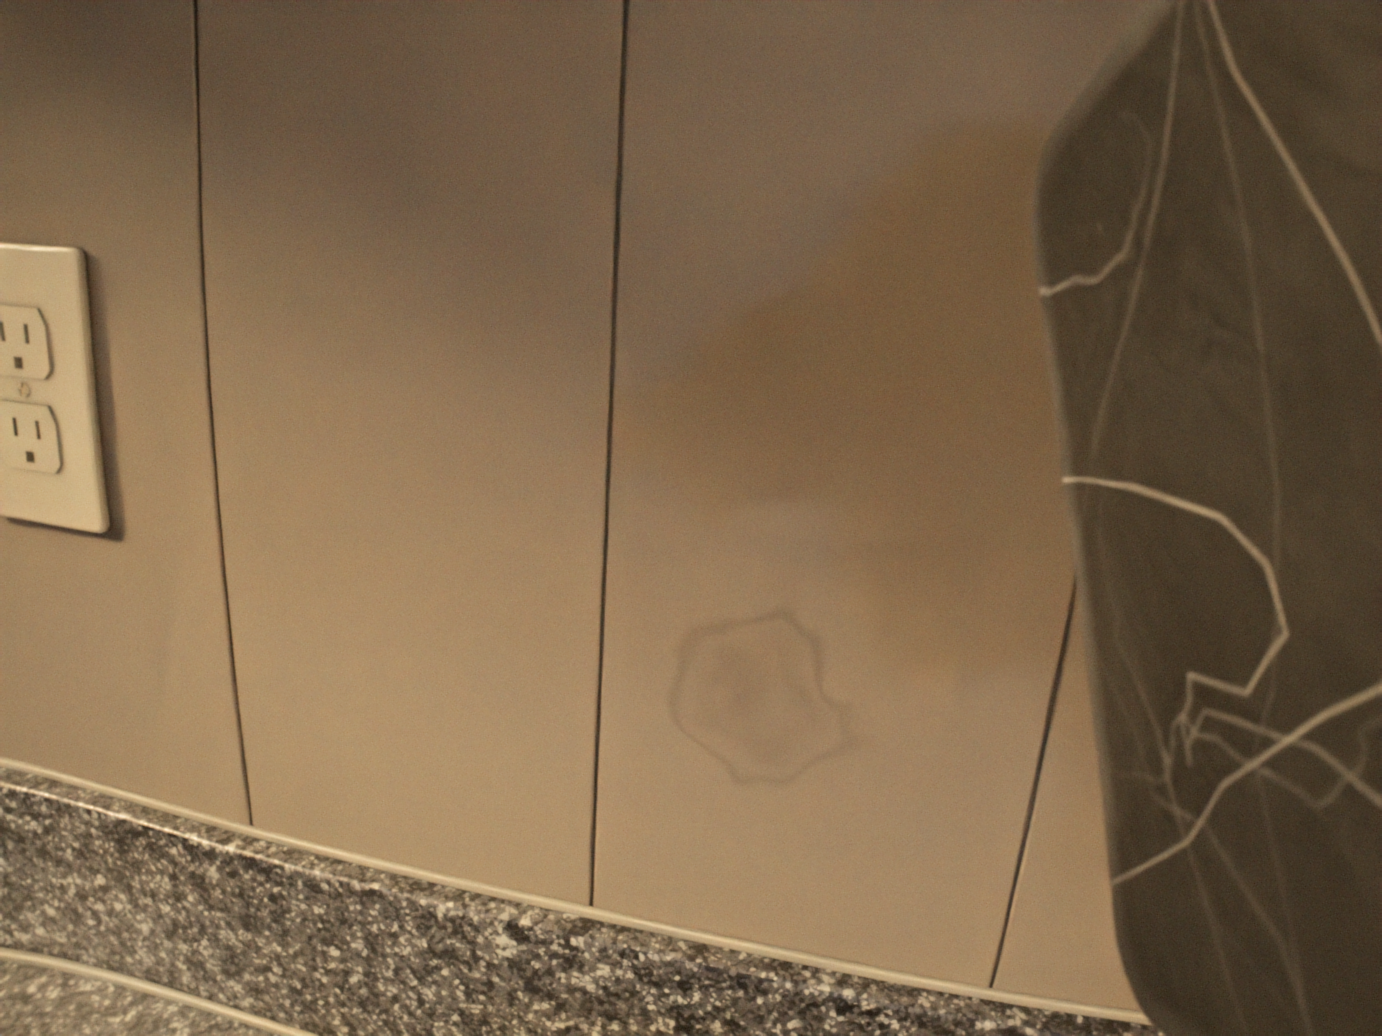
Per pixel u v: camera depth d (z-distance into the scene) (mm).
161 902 416
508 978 381
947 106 270
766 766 343
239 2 305
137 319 347
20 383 360
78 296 344
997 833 331
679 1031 370
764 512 316
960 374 291
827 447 306
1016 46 262
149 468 365
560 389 320
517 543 339
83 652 401
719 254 296
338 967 401
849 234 286
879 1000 347
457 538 344
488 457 332
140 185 332
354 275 324
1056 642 308
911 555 310
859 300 291
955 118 271
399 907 382
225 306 338
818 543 315
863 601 318
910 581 312
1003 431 293
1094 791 319
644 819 361
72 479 368
